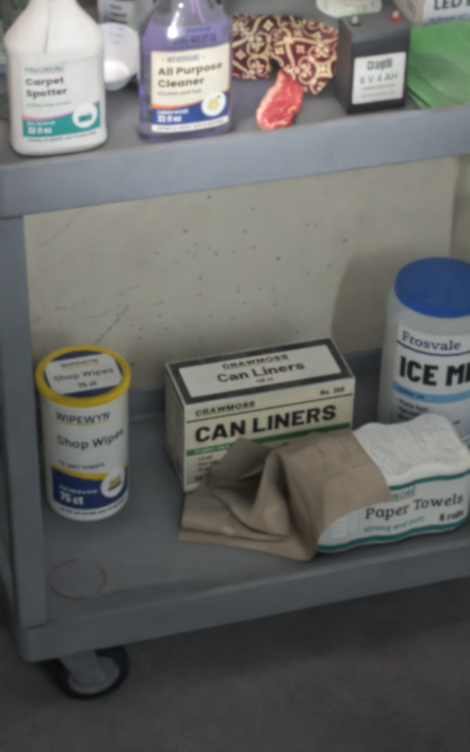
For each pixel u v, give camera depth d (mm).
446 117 1981
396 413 2580
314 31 2174
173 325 2699
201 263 2648
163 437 2625
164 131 1986
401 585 2394
